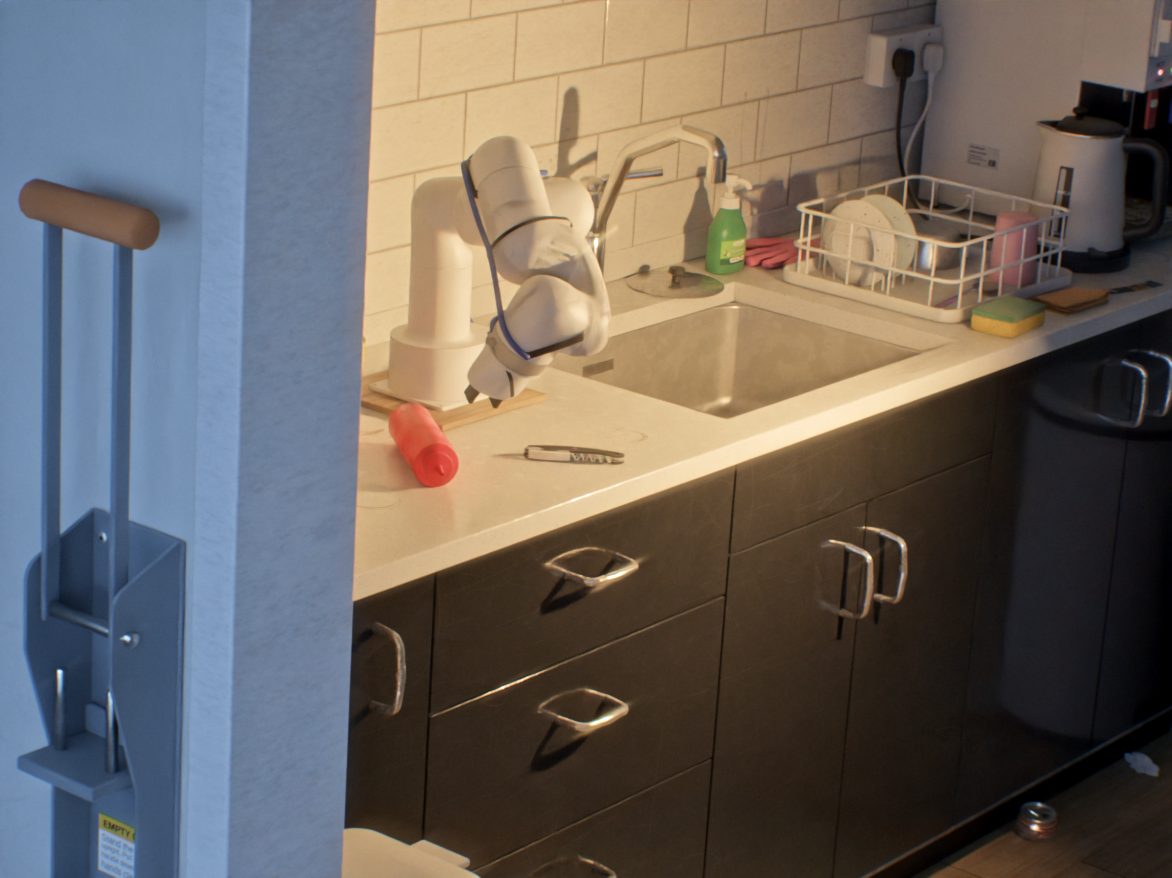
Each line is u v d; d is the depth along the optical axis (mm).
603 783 3948
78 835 2517
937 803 4655
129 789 2484
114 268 2278
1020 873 4822
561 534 3747
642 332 4545
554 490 3742
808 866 4402
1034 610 4747
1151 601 5058
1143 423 4880
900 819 4578
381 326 4273
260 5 2225
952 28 5146
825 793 4389
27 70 2393
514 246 3613
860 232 4655
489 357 3611
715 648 4075
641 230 4697
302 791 2477
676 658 4008
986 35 5107
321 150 2312
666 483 3859
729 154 4828
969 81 5146
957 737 4654
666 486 3860
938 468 4415
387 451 3845
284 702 2433
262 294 2300
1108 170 4844
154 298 2355
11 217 2441
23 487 2500
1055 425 4656
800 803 4342
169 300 2345
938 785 4644
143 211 2255
